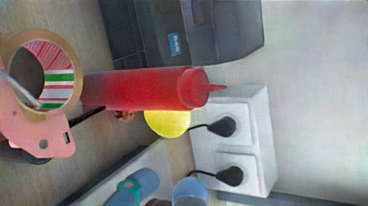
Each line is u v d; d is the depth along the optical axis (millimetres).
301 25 656
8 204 400
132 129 573
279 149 763
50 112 372
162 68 420
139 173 211
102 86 452
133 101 430
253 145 655
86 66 491
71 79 404
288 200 741
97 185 435
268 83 725
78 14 481
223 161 691
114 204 184
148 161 508
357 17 609
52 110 374
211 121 674
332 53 645
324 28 639
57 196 452
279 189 796
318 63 663
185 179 163
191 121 710
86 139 491
